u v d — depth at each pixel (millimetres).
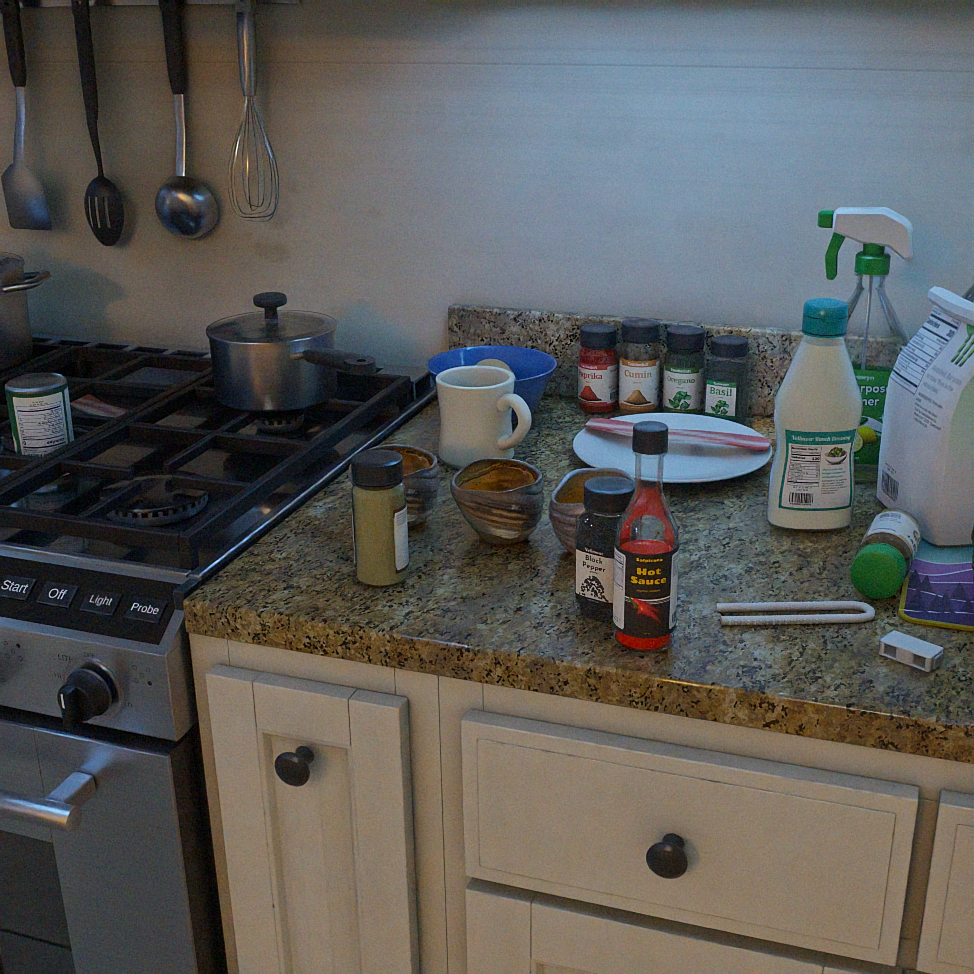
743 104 1434
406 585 1129
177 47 1618
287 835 1152
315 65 1585
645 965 1061
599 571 1040
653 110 1469
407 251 1631
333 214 1647
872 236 1262
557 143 1520
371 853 1117
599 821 1024
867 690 955
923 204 1408
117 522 1178
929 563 1147
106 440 1402
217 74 1633
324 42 1571
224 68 1627
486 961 1117
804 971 1010
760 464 1334
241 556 1189
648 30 1440
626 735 1013
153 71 1661
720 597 1099
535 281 1588
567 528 1144
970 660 993
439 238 1611
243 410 1599
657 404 1526
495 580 1135
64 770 1180
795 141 1430
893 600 1088
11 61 1686
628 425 1435
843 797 945
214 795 1183
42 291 1840
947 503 1157
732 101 1437
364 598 1106
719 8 1407
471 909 1101
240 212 1690
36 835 1225
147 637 1119
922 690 953
